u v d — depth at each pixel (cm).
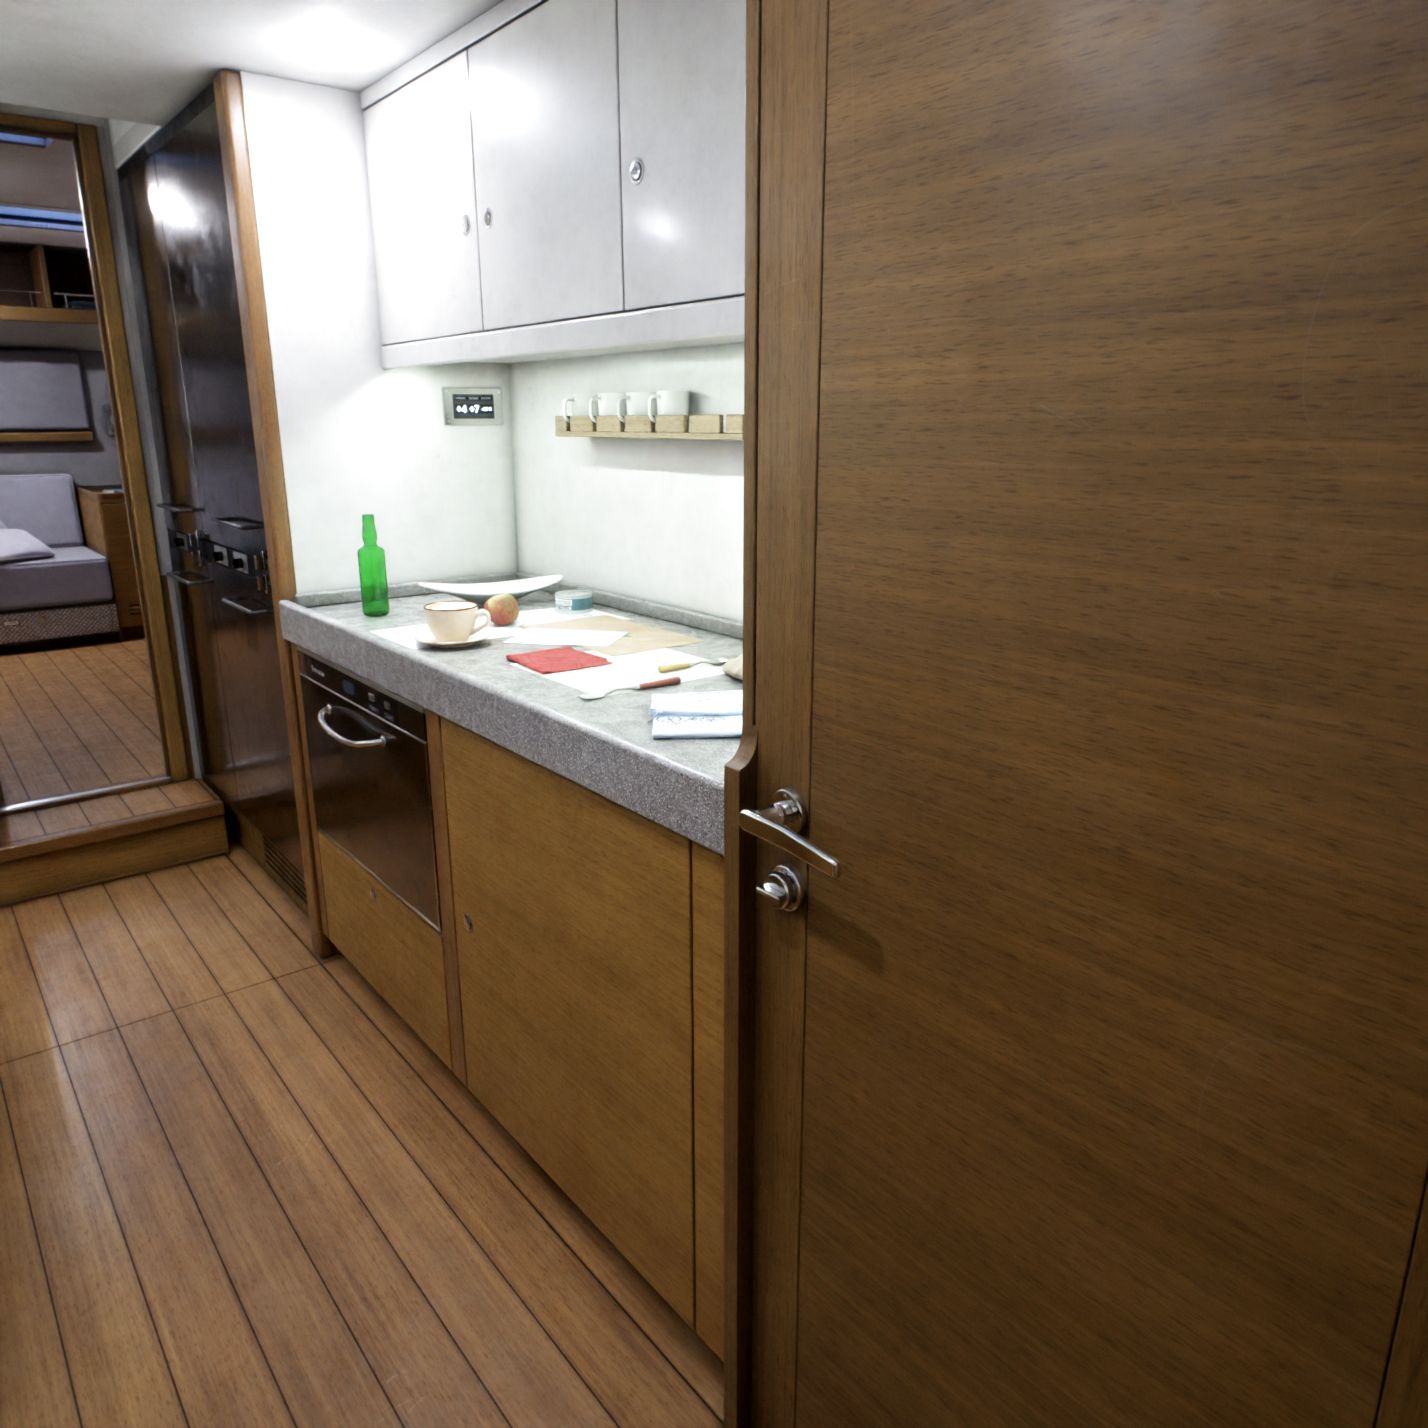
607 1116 162.0
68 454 600.5
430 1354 157.2
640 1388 151.6
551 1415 147.5
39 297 567.0
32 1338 160.2
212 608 304.0
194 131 241.6
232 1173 195.1
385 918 229.1
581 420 230.9
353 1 184.0
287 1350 157.9
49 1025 243.0
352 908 246.7
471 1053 202.4
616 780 140.2
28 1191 190.7
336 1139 204.2
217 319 252.2
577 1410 148.2
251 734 293.1
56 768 363.1
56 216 504.2
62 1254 176.3
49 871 308.5
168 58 212.7
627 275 169.0
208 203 242.5
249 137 223.4
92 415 603.9
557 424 239.0
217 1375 153.9
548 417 259.0
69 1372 154.4
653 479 229.2
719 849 124.3
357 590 256.4
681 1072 142.5
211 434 273.5
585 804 150.9
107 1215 184.9
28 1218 184.3
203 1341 159.5
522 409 268.3
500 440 273.3
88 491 571.7
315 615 228.5
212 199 239.6
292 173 229.9
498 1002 187.9
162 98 239.1
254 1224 182.7
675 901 136.5
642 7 155.2
